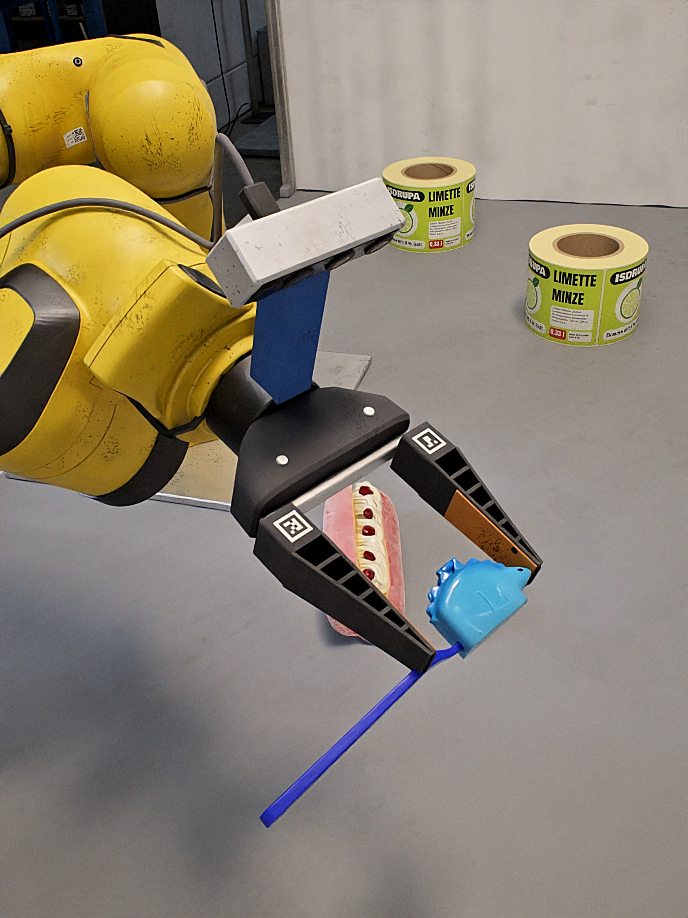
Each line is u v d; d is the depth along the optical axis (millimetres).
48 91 808
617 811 601
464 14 1419
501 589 414
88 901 571
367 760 645
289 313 405
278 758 651
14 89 771
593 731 654
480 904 555
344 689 699
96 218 483
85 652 747
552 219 1476
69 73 819
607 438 956
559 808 605
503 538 436
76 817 621
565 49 1404
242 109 5041
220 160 412
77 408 491
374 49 1490
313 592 406
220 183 436
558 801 609
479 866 575
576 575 788
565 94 1441
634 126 1437
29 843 607
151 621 772
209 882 577
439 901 558
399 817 606
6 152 782
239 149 4373
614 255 1089
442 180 1351
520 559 434
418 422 1002
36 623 778
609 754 637
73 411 489
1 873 590
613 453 933
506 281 1291
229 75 4837
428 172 1429
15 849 604
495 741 652
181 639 753
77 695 710
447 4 1414
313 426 444
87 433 507
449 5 1414
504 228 1456
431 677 704
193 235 479
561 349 1119
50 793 638
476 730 660
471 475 456
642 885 559
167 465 584
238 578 810
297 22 1503
